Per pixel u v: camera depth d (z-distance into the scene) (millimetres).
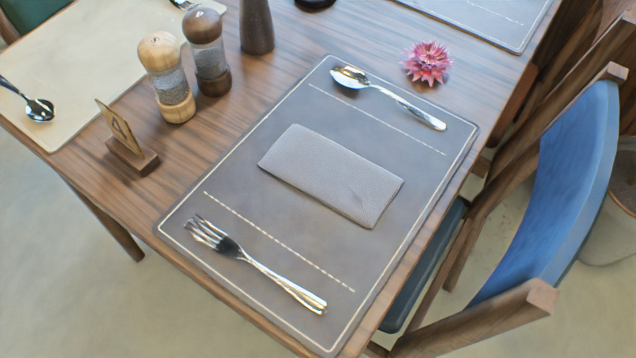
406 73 696
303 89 666
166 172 588
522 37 747
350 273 510
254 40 687
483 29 755
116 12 771
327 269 512
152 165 582
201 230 537
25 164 1497
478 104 663
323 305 486
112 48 717
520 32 754
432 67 683
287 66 700
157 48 531
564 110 654
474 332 497
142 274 1287
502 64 714
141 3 785
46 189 1441
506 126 1025
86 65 695
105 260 1308
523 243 535
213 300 1250
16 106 646
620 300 1254
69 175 583
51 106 635
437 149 608
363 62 708
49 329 1186
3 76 682
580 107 590
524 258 481
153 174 586
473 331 496
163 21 755
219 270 509
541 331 1207
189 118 637
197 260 515
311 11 779
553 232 454
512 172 780
